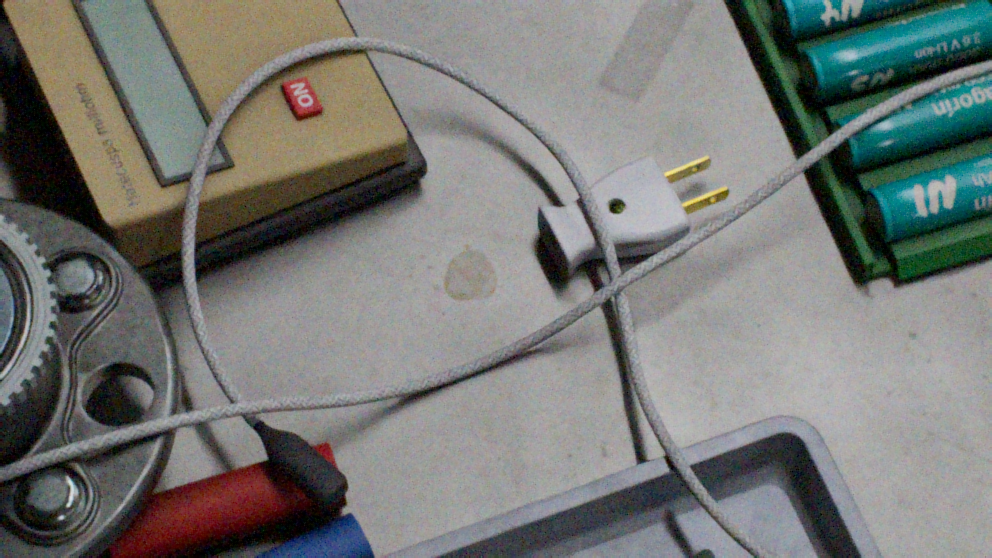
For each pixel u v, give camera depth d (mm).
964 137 855
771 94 879
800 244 851
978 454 814
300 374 829
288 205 839
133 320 791
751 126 873
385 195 861
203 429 820
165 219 813
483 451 815
